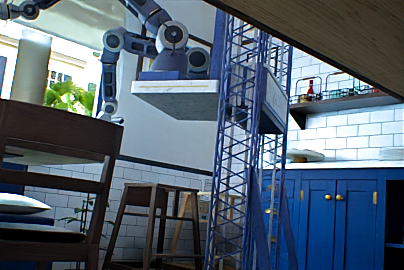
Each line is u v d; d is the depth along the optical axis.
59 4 3.048
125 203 3.125
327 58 0.520
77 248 1.477
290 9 0.413
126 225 3.307
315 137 3.302
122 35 2.030
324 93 3.119
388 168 2.382
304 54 3.504
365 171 2.469
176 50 1.762
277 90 1.756
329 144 3.210
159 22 1.777
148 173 3.460
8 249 1.340
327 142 3.224
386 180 2.382
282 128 1.907
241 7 0.418
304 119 3.388
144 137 3.455
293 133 3.445
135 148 3.397
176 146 3.652
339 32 0.451
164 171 3.559
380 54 0.495
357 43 0.473
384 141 2.930
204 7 3.946
